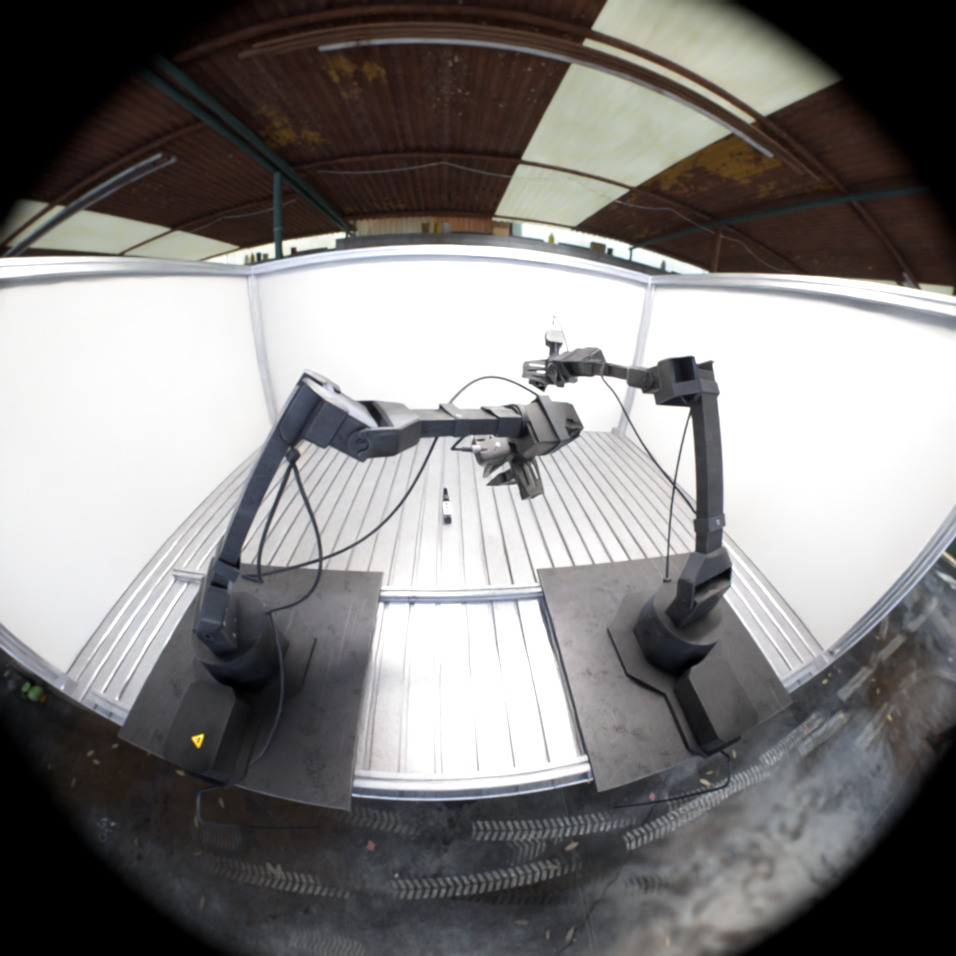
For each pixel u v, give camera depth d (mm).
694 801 607
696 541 339
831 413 370
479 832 610
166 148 619
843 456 350
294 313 884
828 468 385
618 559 607
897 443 238
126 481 416
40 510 211
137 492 447
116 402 375
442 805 686
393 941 280
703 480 323
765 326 501
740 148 752
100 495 345
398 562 579
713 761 719
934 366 156
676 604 347
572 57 468
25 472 184
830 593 357
